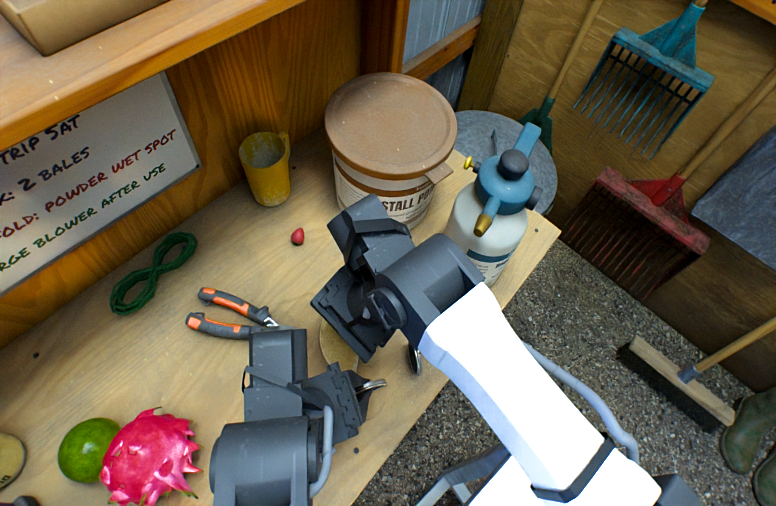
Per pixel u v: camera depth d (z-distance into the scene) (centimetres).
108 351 63.2
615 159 147.4
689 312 160.7
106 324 65.3
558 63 142.5
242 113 72.0
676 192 129.4
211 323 64.2
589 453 27.7
